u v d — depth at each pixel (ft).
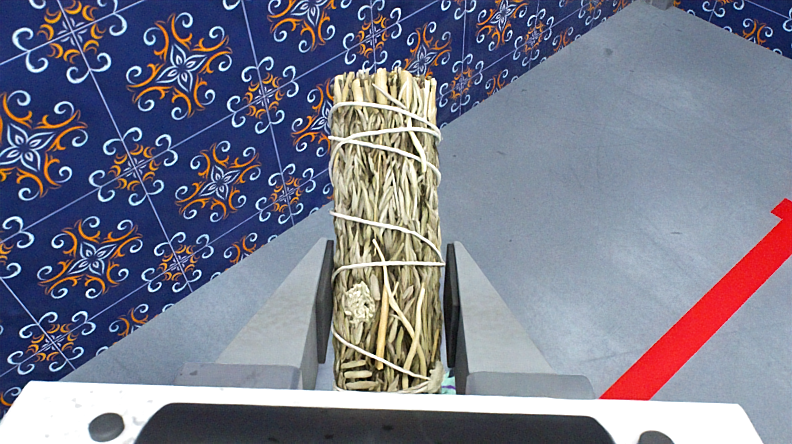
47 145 1.393
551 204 2.116
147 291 1.834
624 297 1.891
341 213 0.654
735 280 1.910
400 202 0.638
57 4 1.247
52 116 1.364
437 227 0.685
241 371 0.491
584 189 2.150
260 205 1.945
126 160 1.546
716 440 0.405
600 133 2.307
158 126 1.552
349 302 0.644
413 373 0.637
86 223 1.570
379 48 1.906
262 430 0.326
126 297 1.793
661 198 2.113
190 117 1.598
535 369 0.519
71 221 1.539
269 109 1.755
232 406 0.353
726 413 0.424
